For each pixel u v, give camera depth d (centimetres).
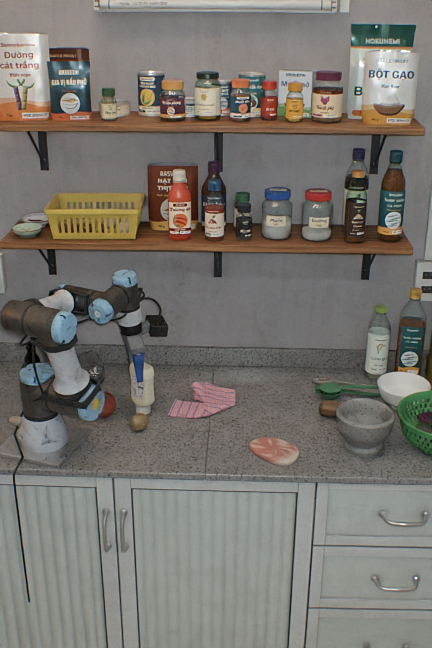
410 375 233.5
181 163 225.2
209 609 221.5
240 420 222.9
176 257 241.6
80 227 219.2
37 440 204.3
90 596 221.4
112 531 211.2
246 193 225.8
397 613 218.9
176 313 248.9
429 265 235.0
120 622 224.0
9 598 222.9
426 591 216.1
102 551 214.0
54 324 179.9
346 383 242.8
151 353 252.5
